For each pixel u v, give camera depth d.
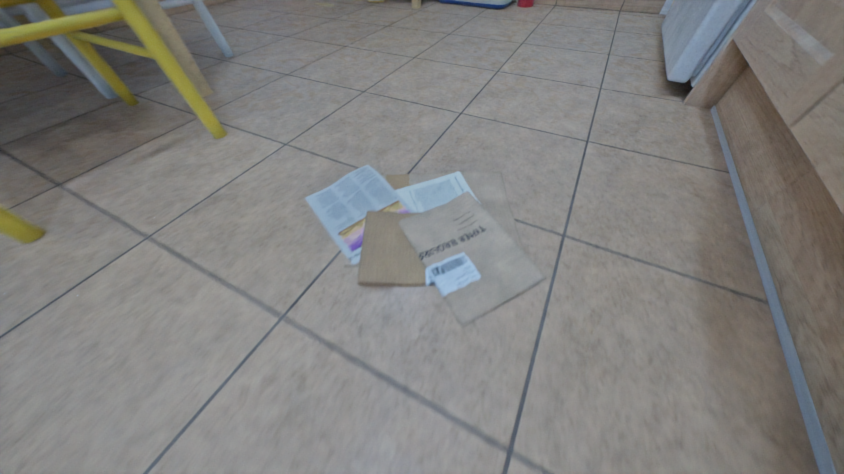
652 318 0.361
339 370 0.327
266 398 0.309
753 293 0.382
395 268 0.406
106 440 0.287
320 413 0.299
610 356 0.332
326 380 0.320
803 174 0.397
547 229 0.463
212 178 0.567
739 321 0.357
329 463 0.272
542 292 0.388
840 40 0.352
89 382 0.323
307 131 0.680
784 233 0.390
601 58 0.964
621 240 0.445
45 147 0.653
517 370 0.324
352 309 0.376
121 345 0.350
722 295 0.380
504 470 0.267
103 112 0.764
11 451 0.283
